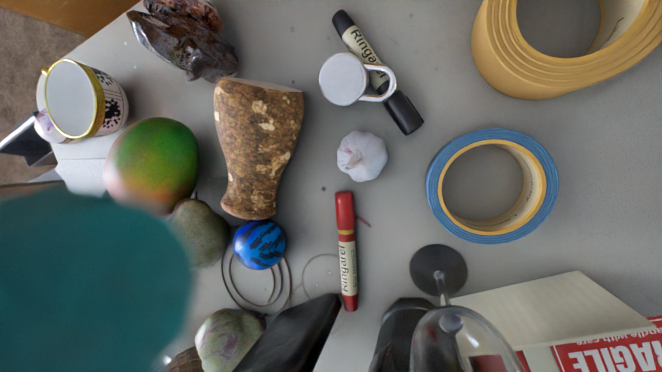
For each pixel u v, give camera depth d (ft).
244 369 0.777
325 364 1.120
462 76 0.813
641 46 0.573
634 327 0.555
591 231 0.779
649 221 0.737
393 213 0.939
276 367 0.698
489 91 0.799
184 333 1.336
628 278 0.771
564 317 0.650
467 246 0.885
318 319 0.858
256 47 0.990
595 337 0.576
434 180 0.772
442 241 0.905
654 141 0.708
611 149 0.737
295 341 0.781
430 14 0.812
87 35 1.477
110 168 0.916
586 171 0.761
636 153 0.723
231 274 1.191
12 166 5.490
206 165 1.138
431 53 0.827
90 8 1.316
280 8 0.941
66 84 1.134
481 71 0.778
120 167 0.905
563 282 0.766
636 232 0.749
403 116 0.815
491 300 0.819
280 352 0.764
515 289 0.822
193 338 1.323
